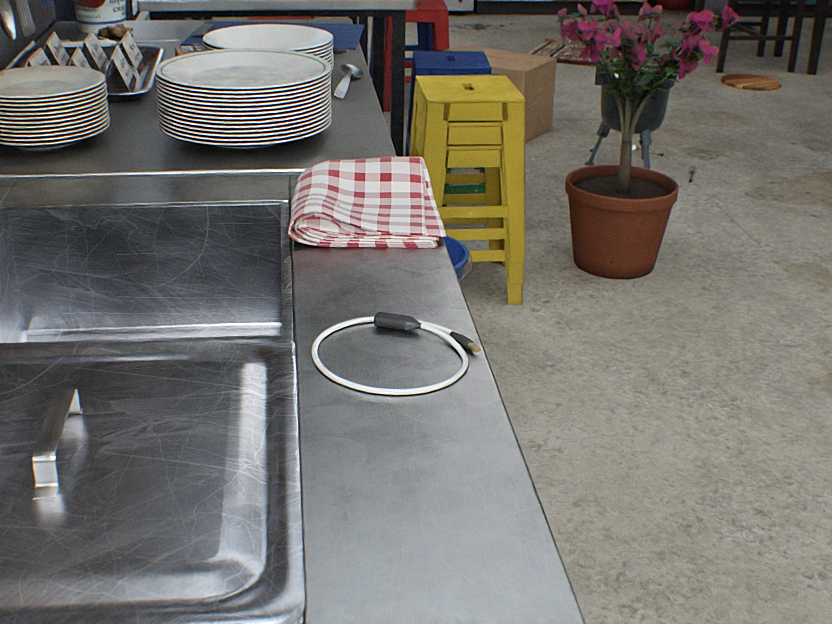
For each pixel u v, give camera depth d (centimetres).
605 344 284.1
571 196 318.7
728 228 363.3
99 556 63.9
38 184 127.9
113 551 64.4
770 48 637.0
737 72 576.5
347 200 120.3
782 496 222.9
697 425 248.0
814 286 321.0
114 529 66.3
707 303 308.5
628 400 257.8
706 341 286.8
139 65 179.2
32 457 73.3
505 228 296.2
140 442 75.3
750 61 602.5
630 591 195.3
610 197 318.2
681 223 366.7
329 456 76.5
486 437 79.2
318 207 111.9
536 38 645.0
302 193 120.0
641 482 226.9
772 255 342.4
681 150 443.6
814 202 389.3
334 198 119.3
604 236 316.1
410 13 472.0
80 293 125.2
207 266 125.6
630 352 280.3
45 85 144.1
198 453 74.2
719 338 288.5
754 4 727.8
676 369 272.3
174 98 137.2
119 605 61.2
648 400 258.0
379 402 83.5
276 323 129.4
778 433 245.4
